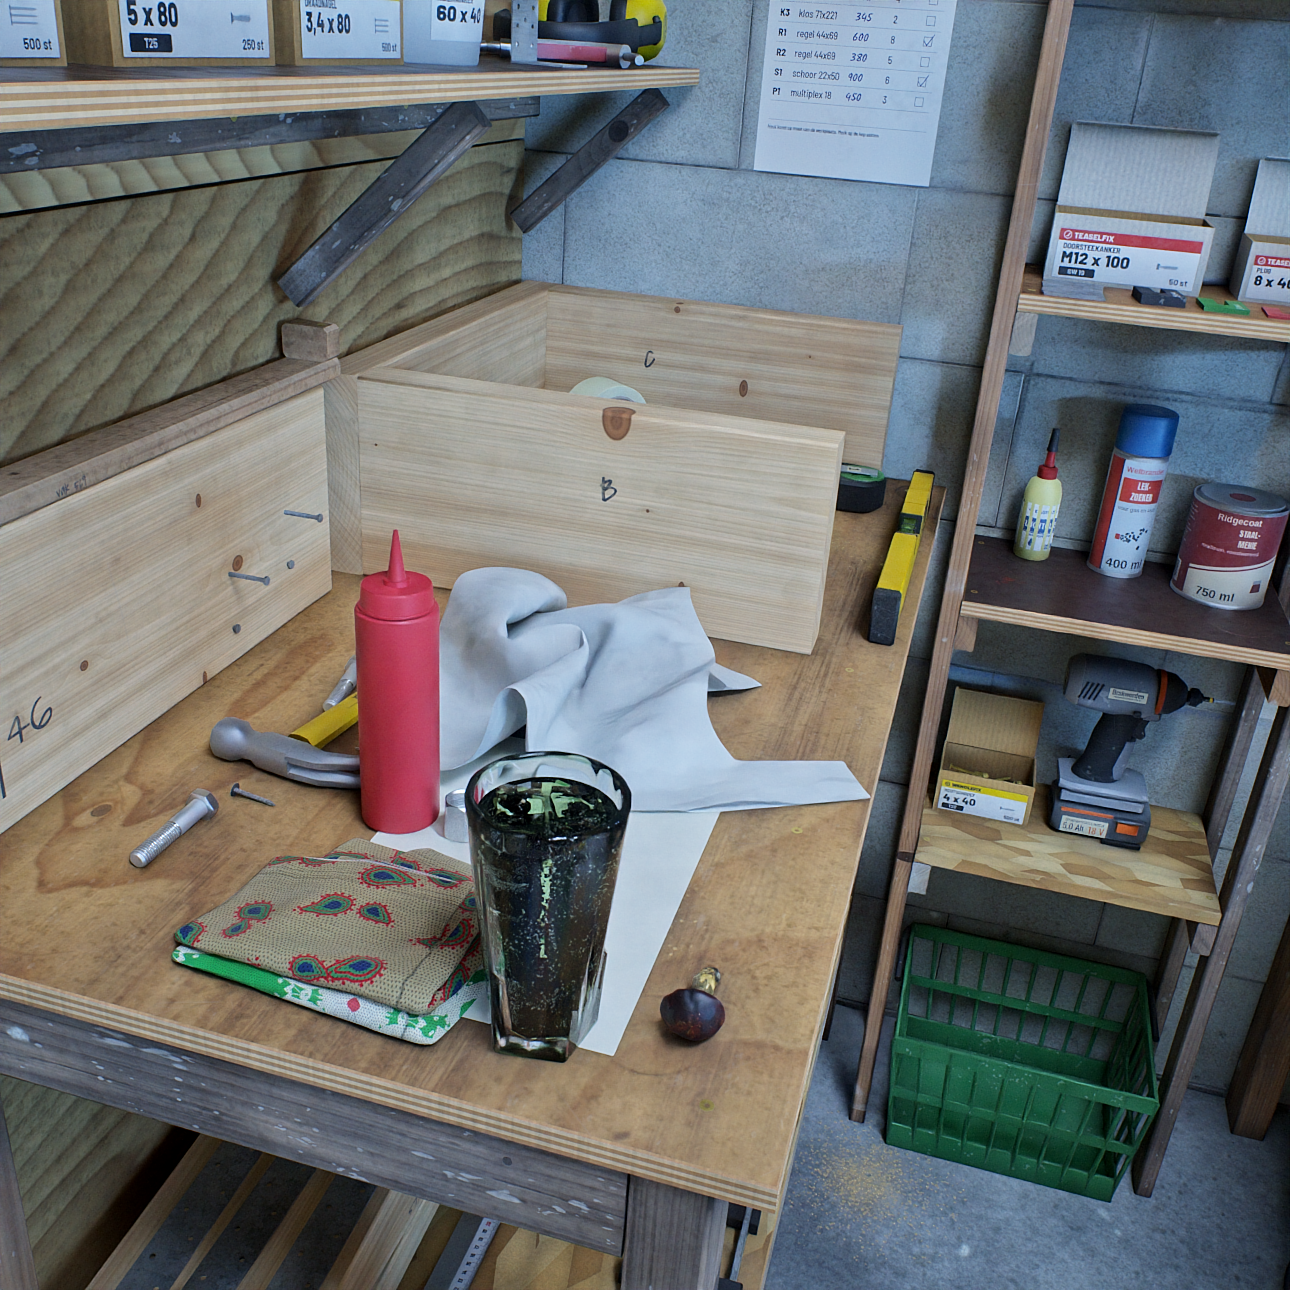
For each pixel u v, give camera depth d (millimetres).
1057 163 1457
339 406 1181
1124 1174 1739
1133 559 1534
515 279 1665
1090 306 1289
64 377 887
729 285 1615
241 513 1034
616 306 1591
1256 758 1669
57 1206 1051
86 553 859
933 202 1511
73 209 866
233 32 763
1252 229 1396
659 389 1618
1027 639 1690
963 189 1496
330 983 693
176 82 604
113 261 914
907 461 1640
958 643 1470
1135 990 1827
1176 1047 1622
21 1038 740
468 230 1496
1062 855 1604
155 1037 696
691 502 1122
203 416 965
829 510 1090
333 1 863
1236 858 1498
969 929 1893
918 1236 1626
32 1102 995
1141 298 1290
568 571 1183
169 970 723
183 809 842
